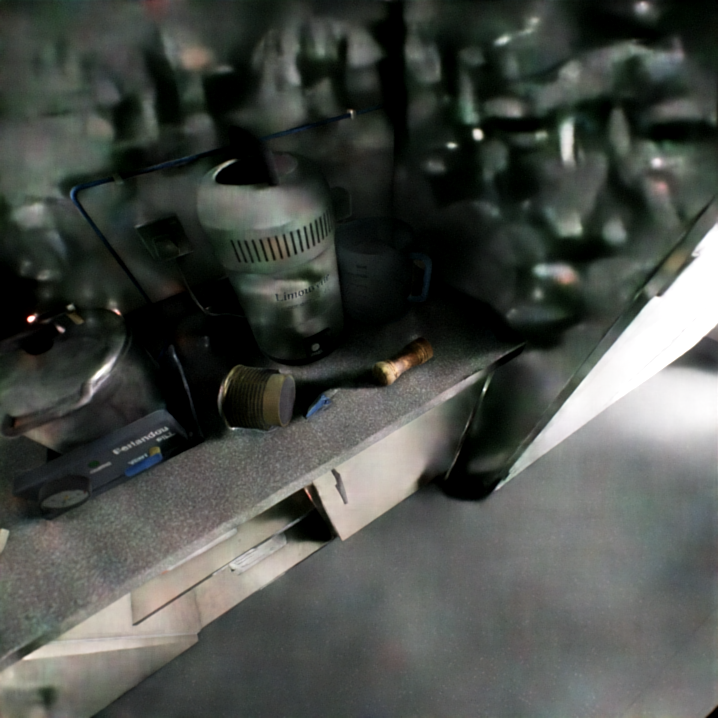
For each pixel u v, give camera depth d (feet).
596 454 4.428
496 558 3.756
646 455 4.358
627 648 3.191
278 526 2.671
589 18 1.350
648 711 2.914
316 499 2.516
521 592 3.533
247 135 1.382
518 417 2.836
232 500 1.608
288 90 2.061
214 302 2.697
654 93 1.283
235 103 1.967
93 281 2.182
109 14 1.538
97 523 1.601
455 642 3.323
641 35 1.248
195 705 3.225
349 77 2.191
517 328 2.391
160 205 2.100
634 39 1.268
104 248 2.095
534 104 1.647
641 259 1.546
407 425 2.310
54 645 1.827
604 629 3.291
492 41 1.692
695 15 1.112
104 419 1.585
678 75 1.212
